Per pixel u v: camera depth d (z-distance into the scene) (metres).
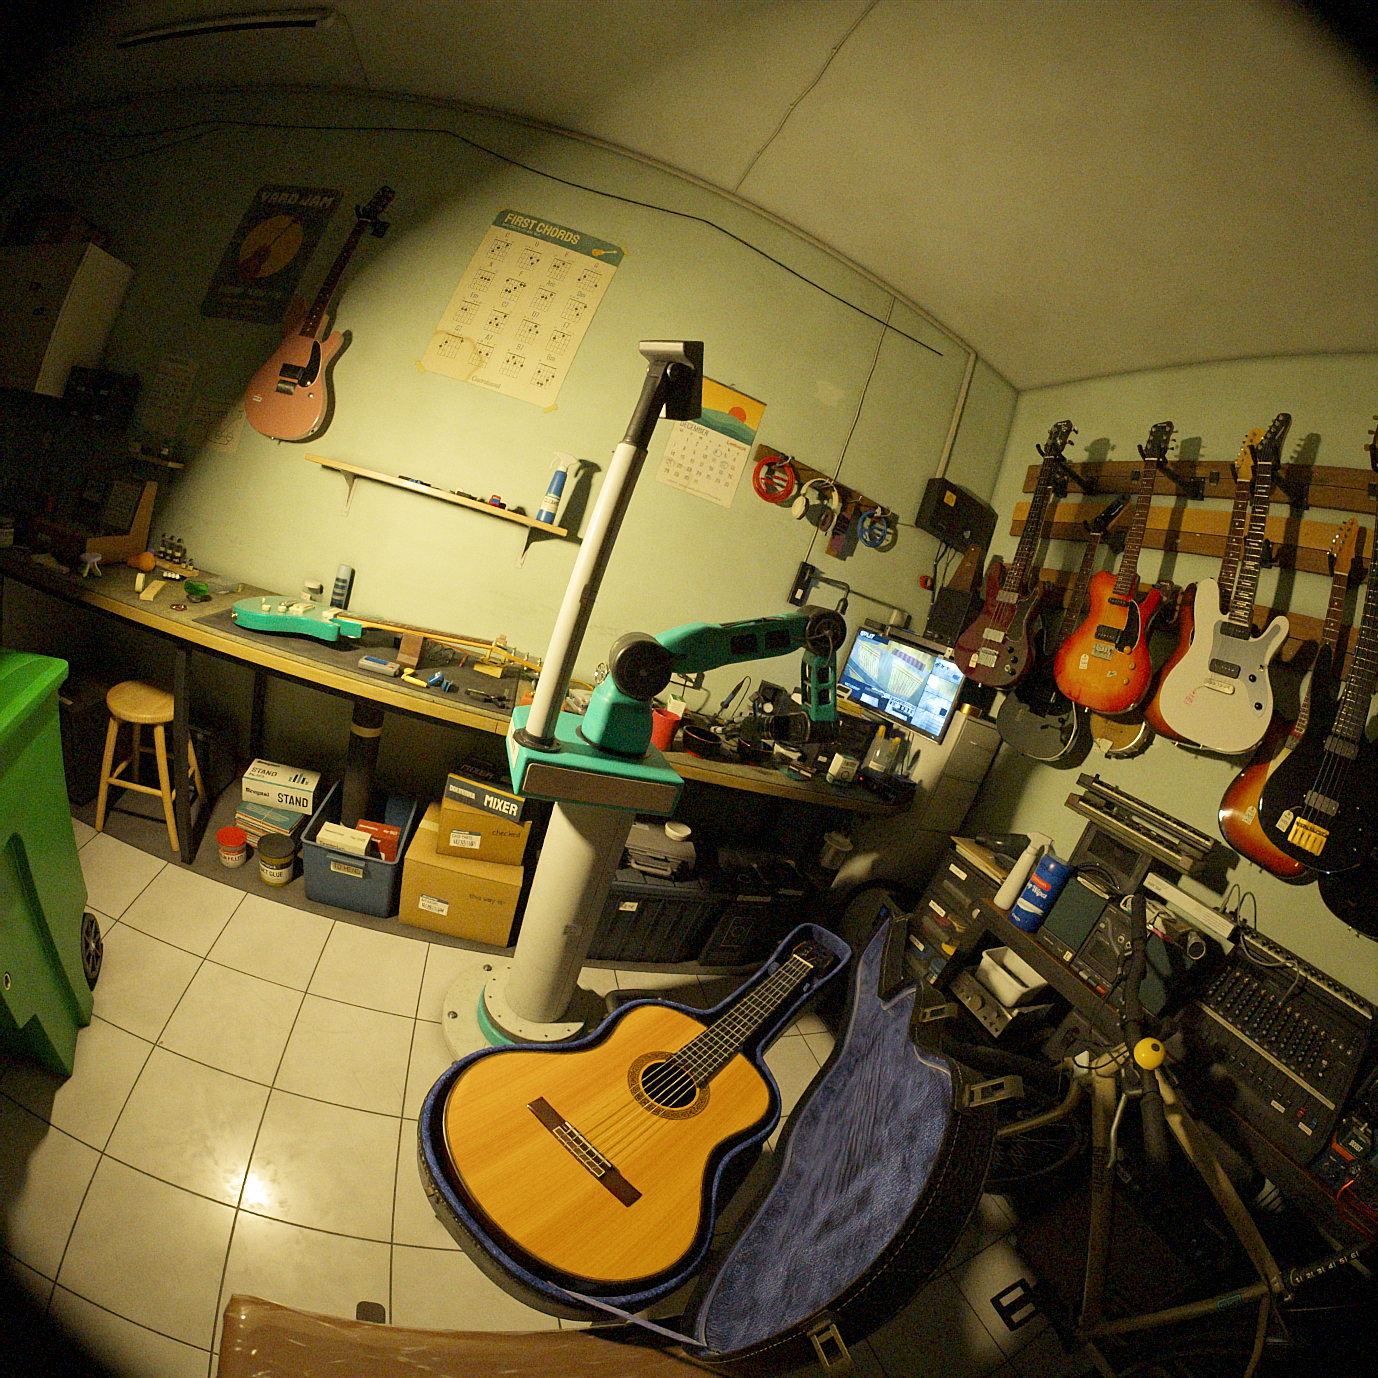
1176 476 1.149
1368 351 0.487
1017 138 0.751
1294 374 0.777
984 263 1.342
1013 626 1.484
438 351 1.388
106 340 0.874
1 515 0.595
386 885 1.278
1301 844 0.579
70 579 0.730
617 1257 0.321
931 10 0.462
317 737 1.596
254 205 0.953
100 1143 0.266
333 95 0.866
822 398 1.808
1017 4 0.347
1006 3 0.358
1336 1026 0.385
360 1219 0.482
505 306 1.406
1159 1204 0.437
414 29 0.649
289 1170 0.496
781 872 1.765
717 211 1.483
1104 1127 0.503
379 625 1.247
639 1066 0.619
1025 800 1.656
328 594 1.494
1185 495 1.224
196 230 0.890
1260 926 0.746
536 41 0.773
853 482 1.939
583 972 1.459
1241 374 0.976
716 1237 0.695
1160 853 0.905
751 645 1.022
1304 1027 0.434
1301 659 0.802
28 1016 0.263
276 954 0.974
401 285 1.273
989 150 0.842
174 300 0.962
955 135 0.844
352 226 1.134
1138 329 1.203
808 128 1.022
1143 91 0.391
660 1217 0.386
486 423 1.511
